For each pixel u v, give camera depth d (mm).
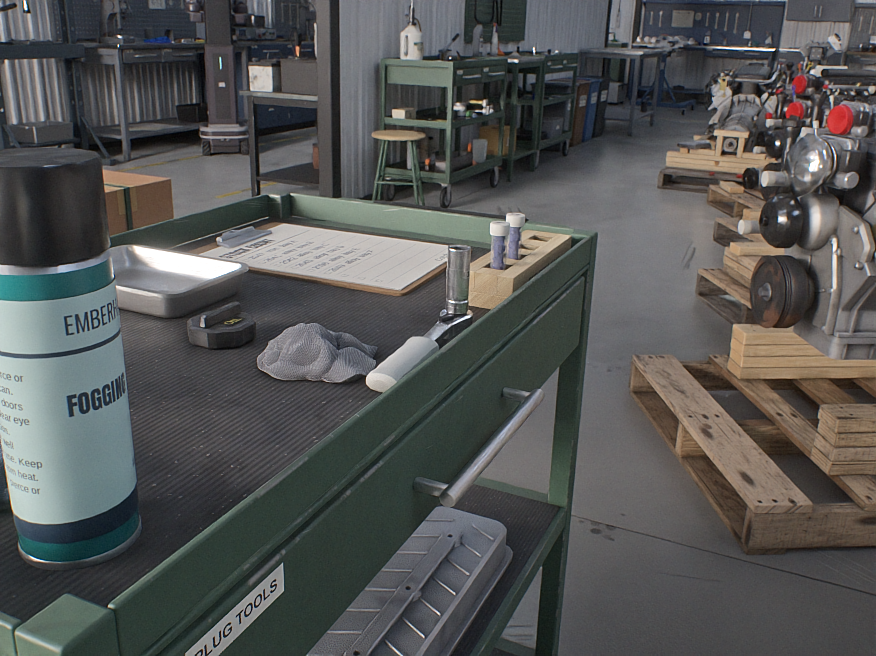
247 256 1030
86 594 433
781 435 2356
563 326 1001
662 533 2025
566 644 1652
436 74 5192
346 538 567
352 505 567
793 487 1982
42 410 420
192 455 573
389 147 5741
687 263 4365
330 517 541
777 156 4220
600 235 4893
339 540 558
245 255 1034
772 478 2019
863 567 1920
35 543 449
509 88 7039
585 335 1114
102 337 427
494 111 5891
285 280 959
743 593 1818
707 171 6392
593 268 1092
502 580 1033
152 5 7595
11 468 438
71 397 422
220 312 766
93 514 447
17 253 393
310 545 523
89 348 422
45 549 448
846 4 12668
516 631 1683
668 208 5685
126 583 443
